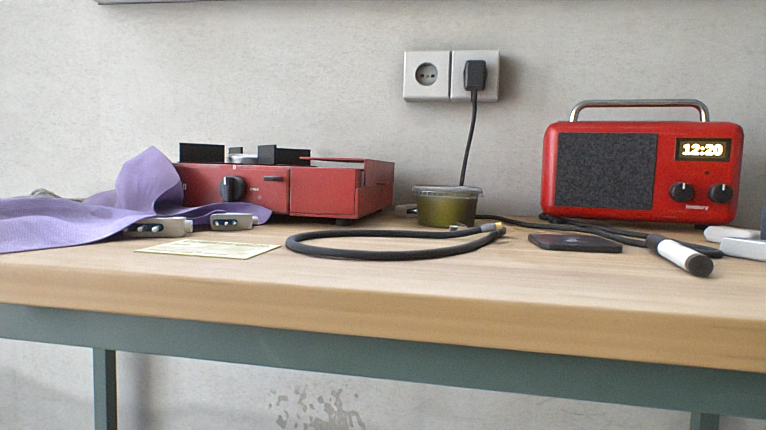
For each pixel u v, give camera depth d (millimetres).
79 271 328
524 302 278
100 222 515
